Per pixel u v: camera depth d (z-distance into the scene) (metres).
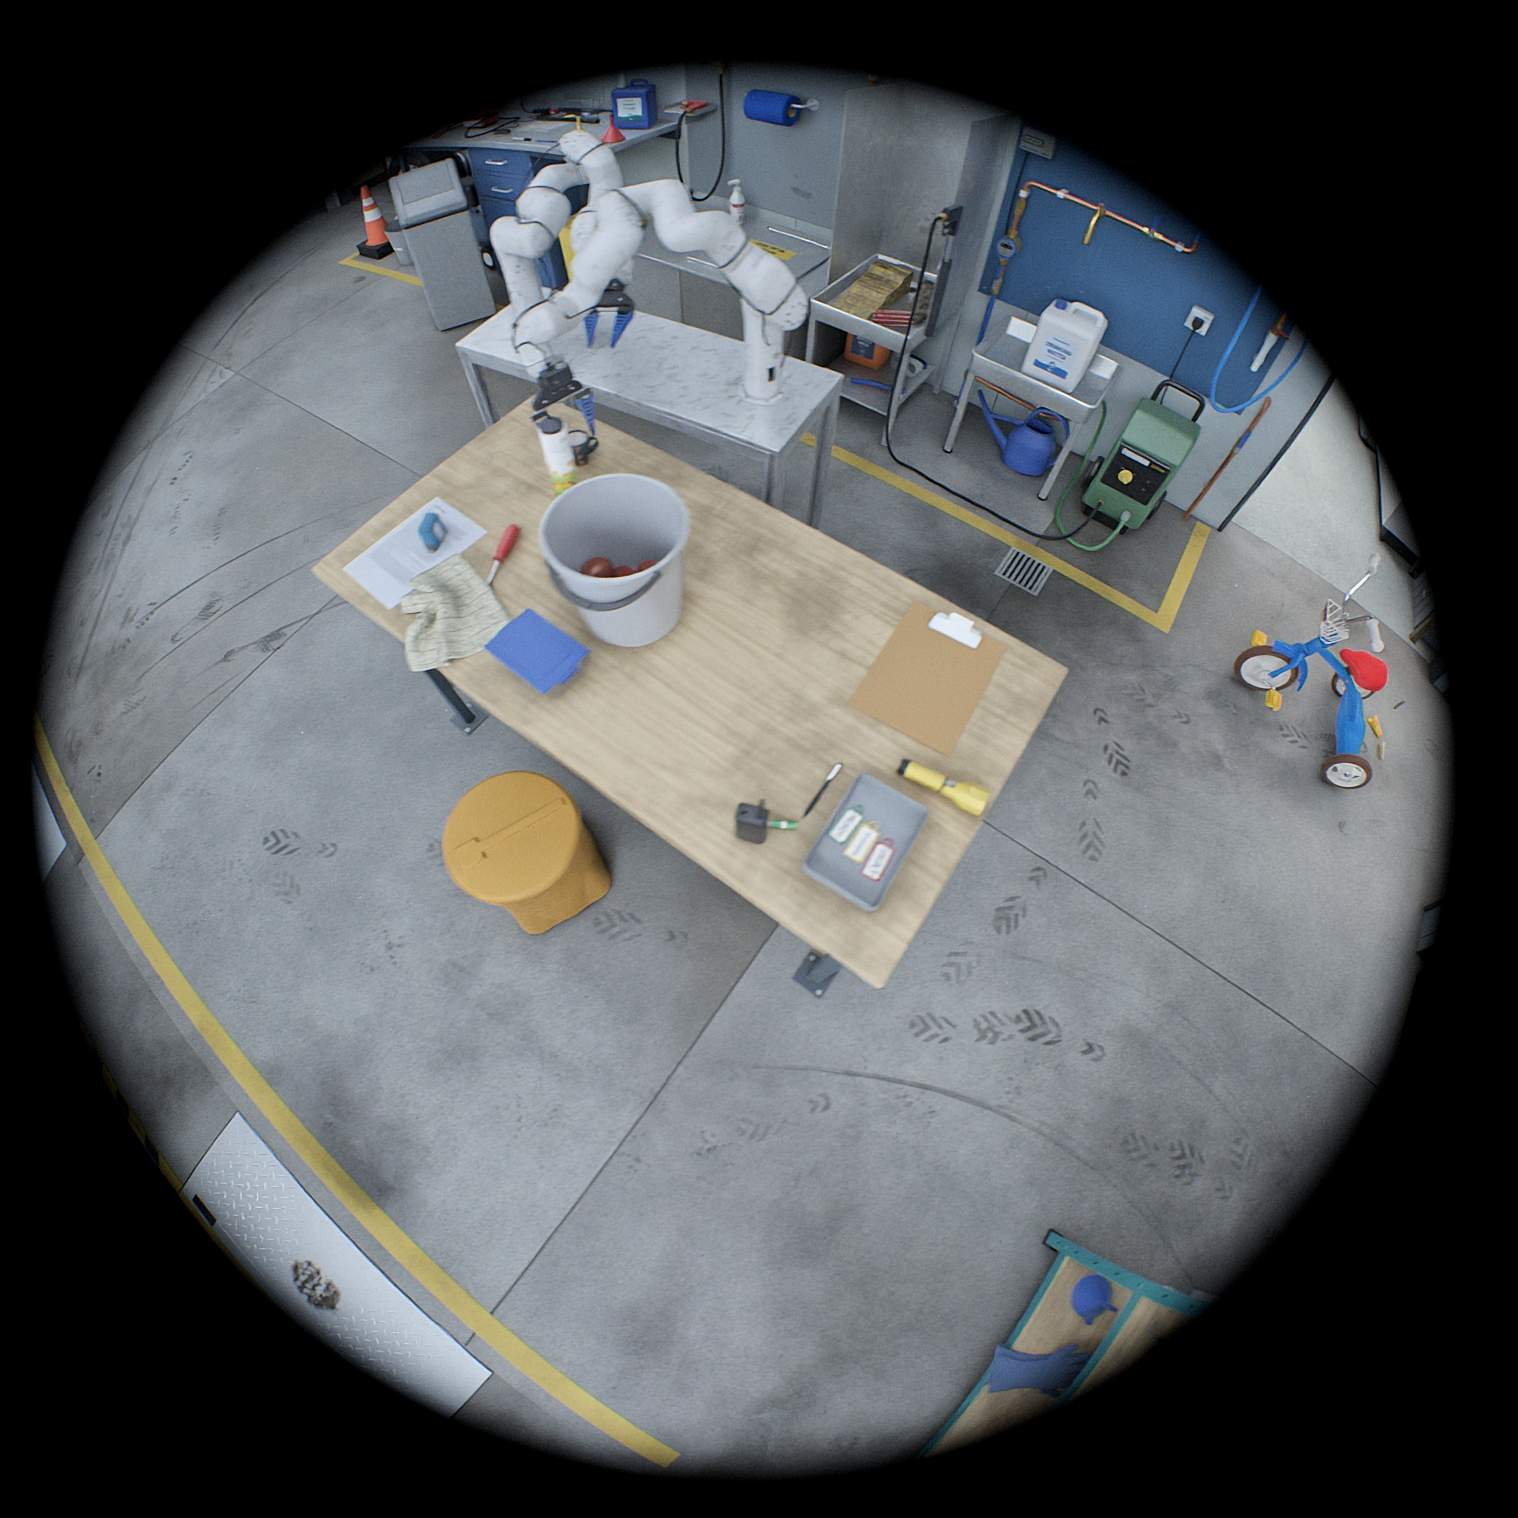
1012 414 2.807
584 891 1.773
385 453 2.723
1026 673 1.292
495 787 1.604
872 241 2.458
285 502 2.604
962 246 2.133
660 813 1.156
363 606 1.354
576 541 1.251
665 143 2.628
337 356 3.095
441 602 1.297
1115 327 2.215
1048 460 2.608
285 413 2.890
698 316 2.686
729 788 1.178
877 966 1.046
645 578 1.103
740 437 1.525
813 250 2.569
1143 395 2.366
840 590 1.377
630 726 1.231
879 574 1.397
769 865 1.117
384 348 3.105
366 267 3.565
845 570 1.401
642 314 1.767
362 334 3.182
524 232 1.448
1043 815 2.013
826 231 2.612
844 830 1.140
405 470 2.670
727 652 1.306
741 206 2.628
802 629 1.332
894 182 2.256
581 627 1.329
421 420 2.820
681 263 2.530
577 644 1.219
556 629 1.234
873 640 1.322
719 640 1.318
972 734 1.231
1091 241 2.009
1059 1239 1.457
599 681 1.274
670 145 2.625
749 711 1.248
